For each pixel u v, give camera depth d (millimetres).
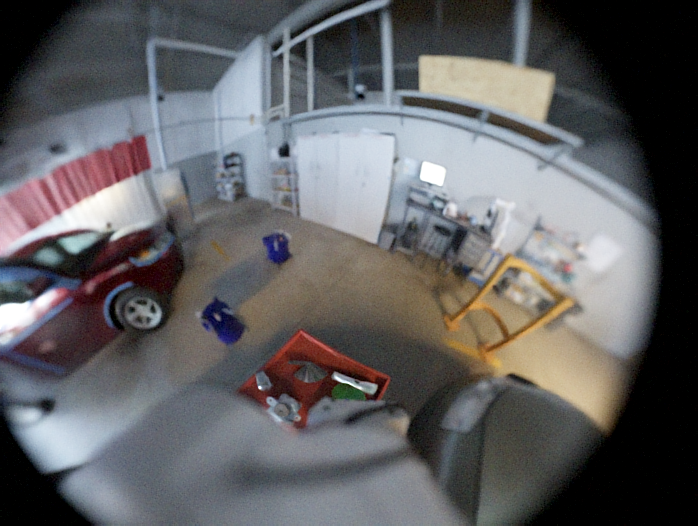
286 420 228
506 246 1039
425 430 217
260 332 1271
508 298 1039
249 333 1250
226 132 4188
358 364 414
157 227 1193
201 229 3190
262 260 2167
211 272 1935
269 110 2560
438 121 1056
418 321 1253
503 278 1181
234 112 3327
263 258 2205
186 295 1538
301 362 434
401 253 2251
